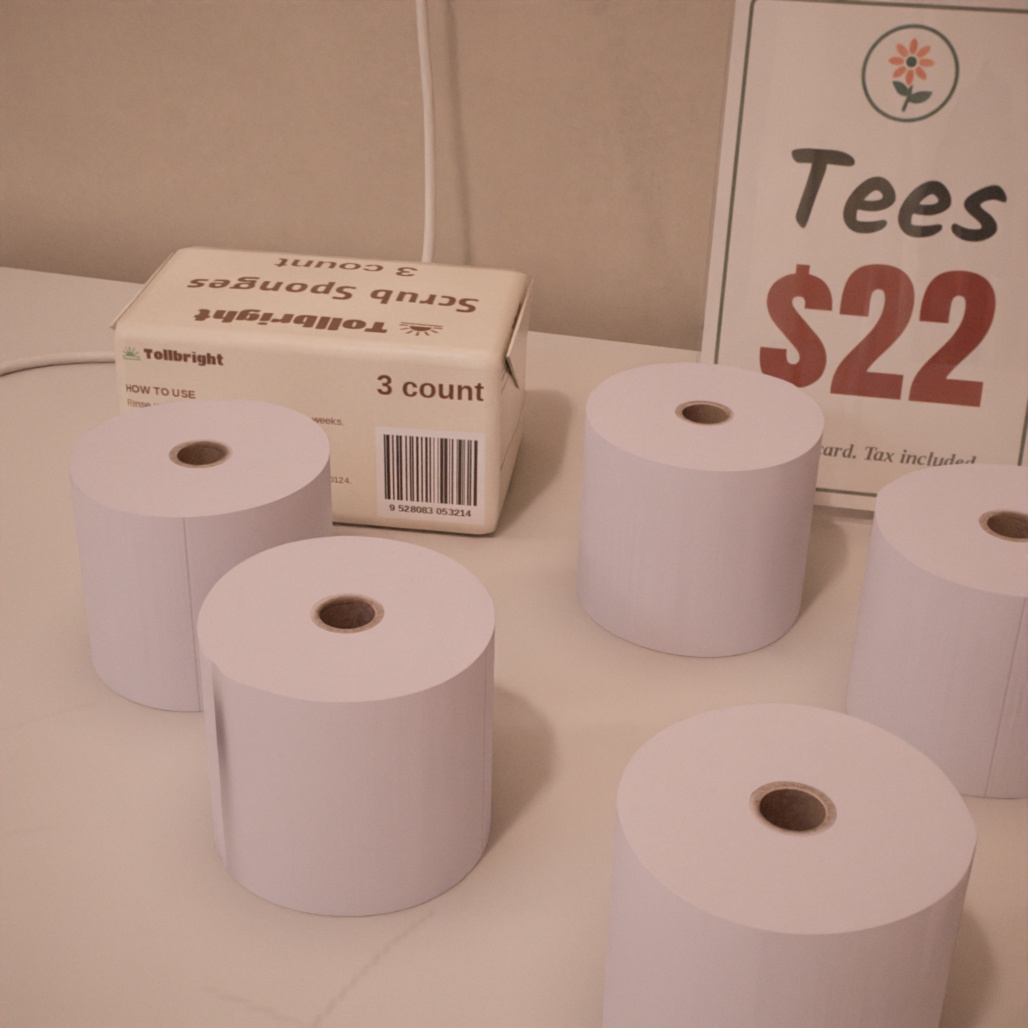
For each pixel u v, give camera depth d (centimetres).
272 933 35.9
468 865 37.5
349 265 53.0
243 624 35.9
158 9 64.1
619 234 63.9
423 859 36.2
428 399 48.3
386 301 50.4
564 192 63.7
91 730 41.9
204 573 40.7
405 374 48.0
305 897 36.2
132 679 42.6
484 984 34.8
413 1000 34.4
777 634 46.0
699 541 43.5
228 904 36.7
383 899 36.3
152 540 40.2
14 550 49.4
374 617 36.3
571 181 63.4
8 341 62.3
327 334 48.4
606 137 62.2
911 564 38.8
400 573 37.9
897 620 39.8
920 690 39.8
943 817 30.9
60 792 39.8
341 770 34.4
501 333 48.9
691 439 44.0
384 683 34.2
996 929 36.5
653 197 62.9
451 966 35.2
